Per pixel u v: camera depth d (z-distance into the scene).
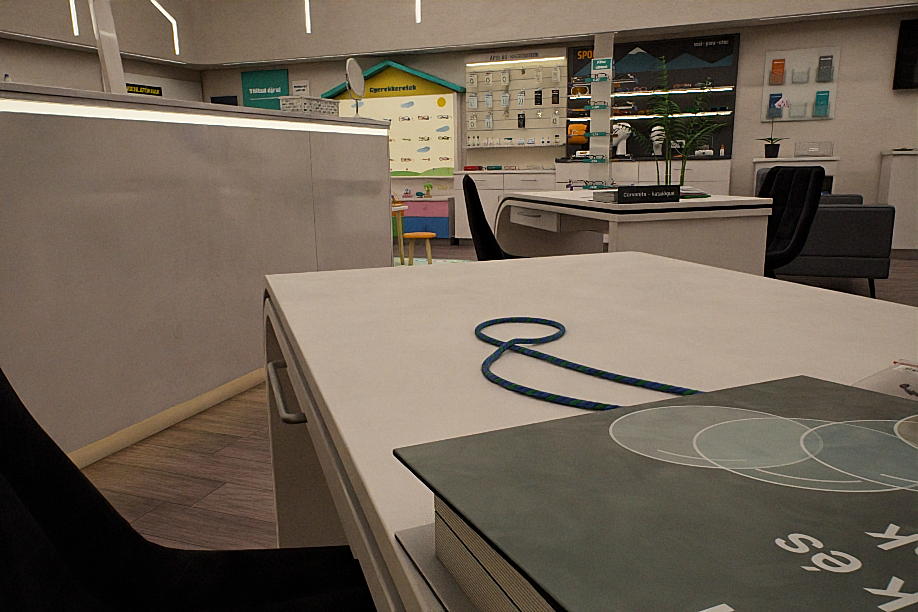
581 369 0.513
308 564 0.787
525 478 0.246
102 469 2.168
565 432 0.293
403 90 7.886
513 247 3.628
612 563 0.185
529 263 1.060
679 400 0.333
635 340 0.602
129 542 0.744
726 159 6.393
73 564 0.681
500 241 3.603
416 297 0.811
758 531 0.200
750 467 0.247
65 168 1.997
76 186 2.032
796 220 3.203
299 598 0.748
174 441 2.373
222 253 2.620
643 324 0.659
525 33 6.924
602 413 0.318
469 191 2.709
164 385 2.391
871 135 6.383
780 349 0.566
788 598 0.166
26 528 0.630
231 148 2.633
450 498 0.232
